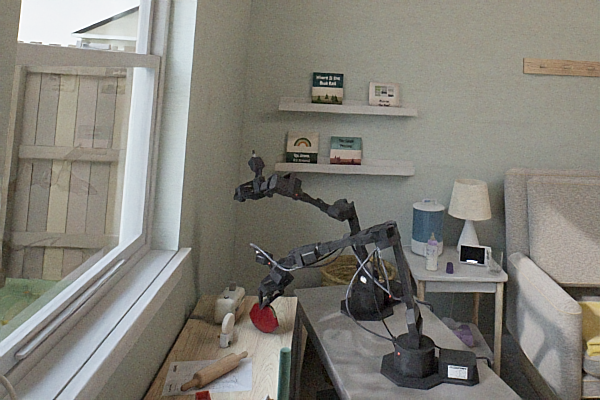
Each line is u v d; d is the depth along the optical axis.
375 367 1.624
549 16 3.099
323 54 2.982
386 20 3.026
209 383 1.455
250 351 1.634
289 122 2.933
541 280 2.368
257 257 1.789
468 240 2.761
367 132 2.960
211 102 2.086
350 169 2.829
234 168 2.721
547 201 2.744
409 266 2.574
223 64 2.286
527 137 3.024
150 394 1.391
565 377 2.075
